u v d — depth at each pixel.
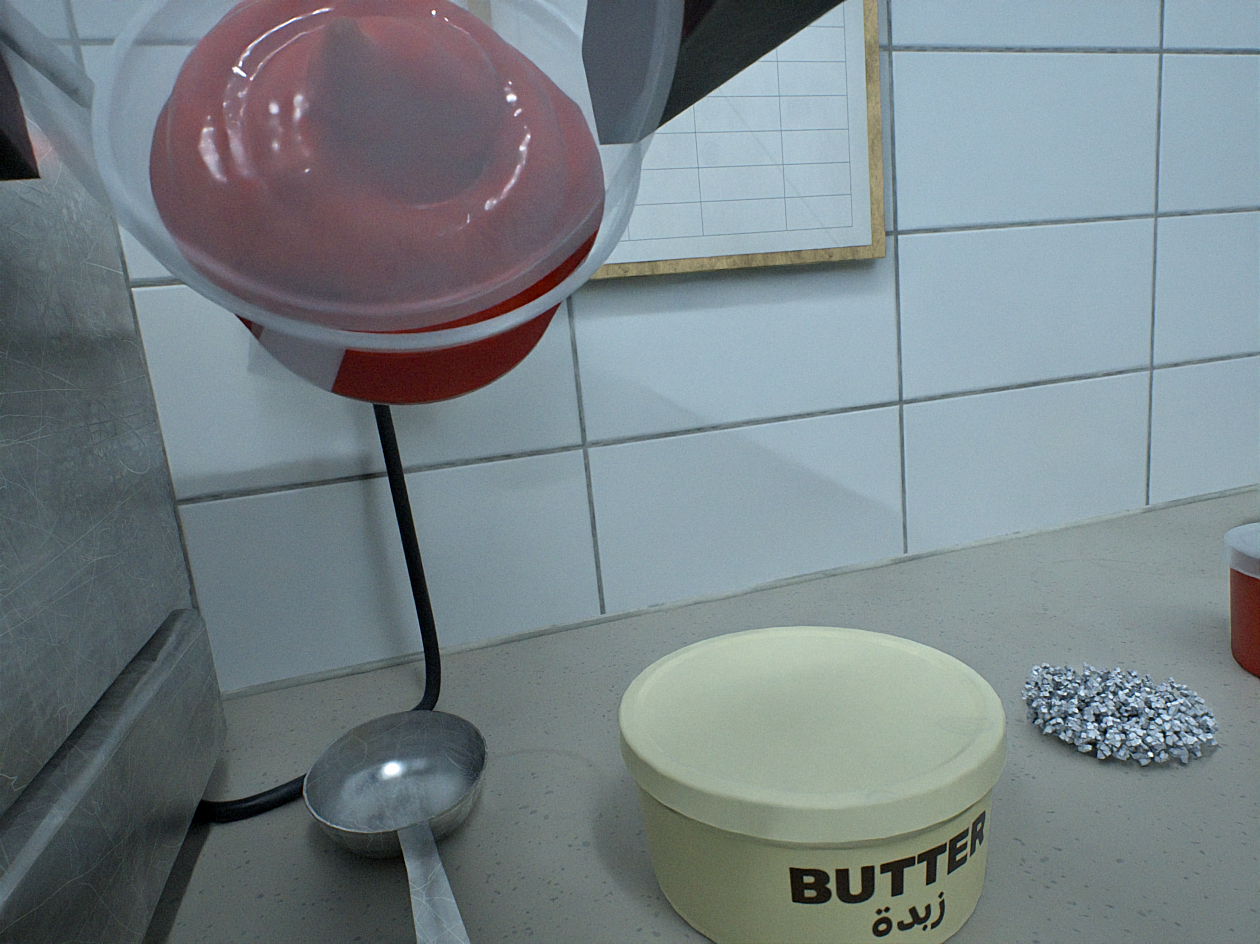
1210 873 0.212
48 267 0.202
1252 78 0.522
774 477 0.461
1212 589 0.404
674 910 0.218
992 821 0.242
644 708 0.232
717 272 0.431
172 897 0.244
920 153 0.457
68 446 0.198
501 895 0.230
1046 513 0.527
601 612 0.441
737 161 0.411
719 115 0.405
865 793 0.179
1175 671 0.323
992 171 0.473
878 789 0.180
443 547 0.409
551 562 0.428
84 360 0.217
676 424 0.437
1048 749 0.277
